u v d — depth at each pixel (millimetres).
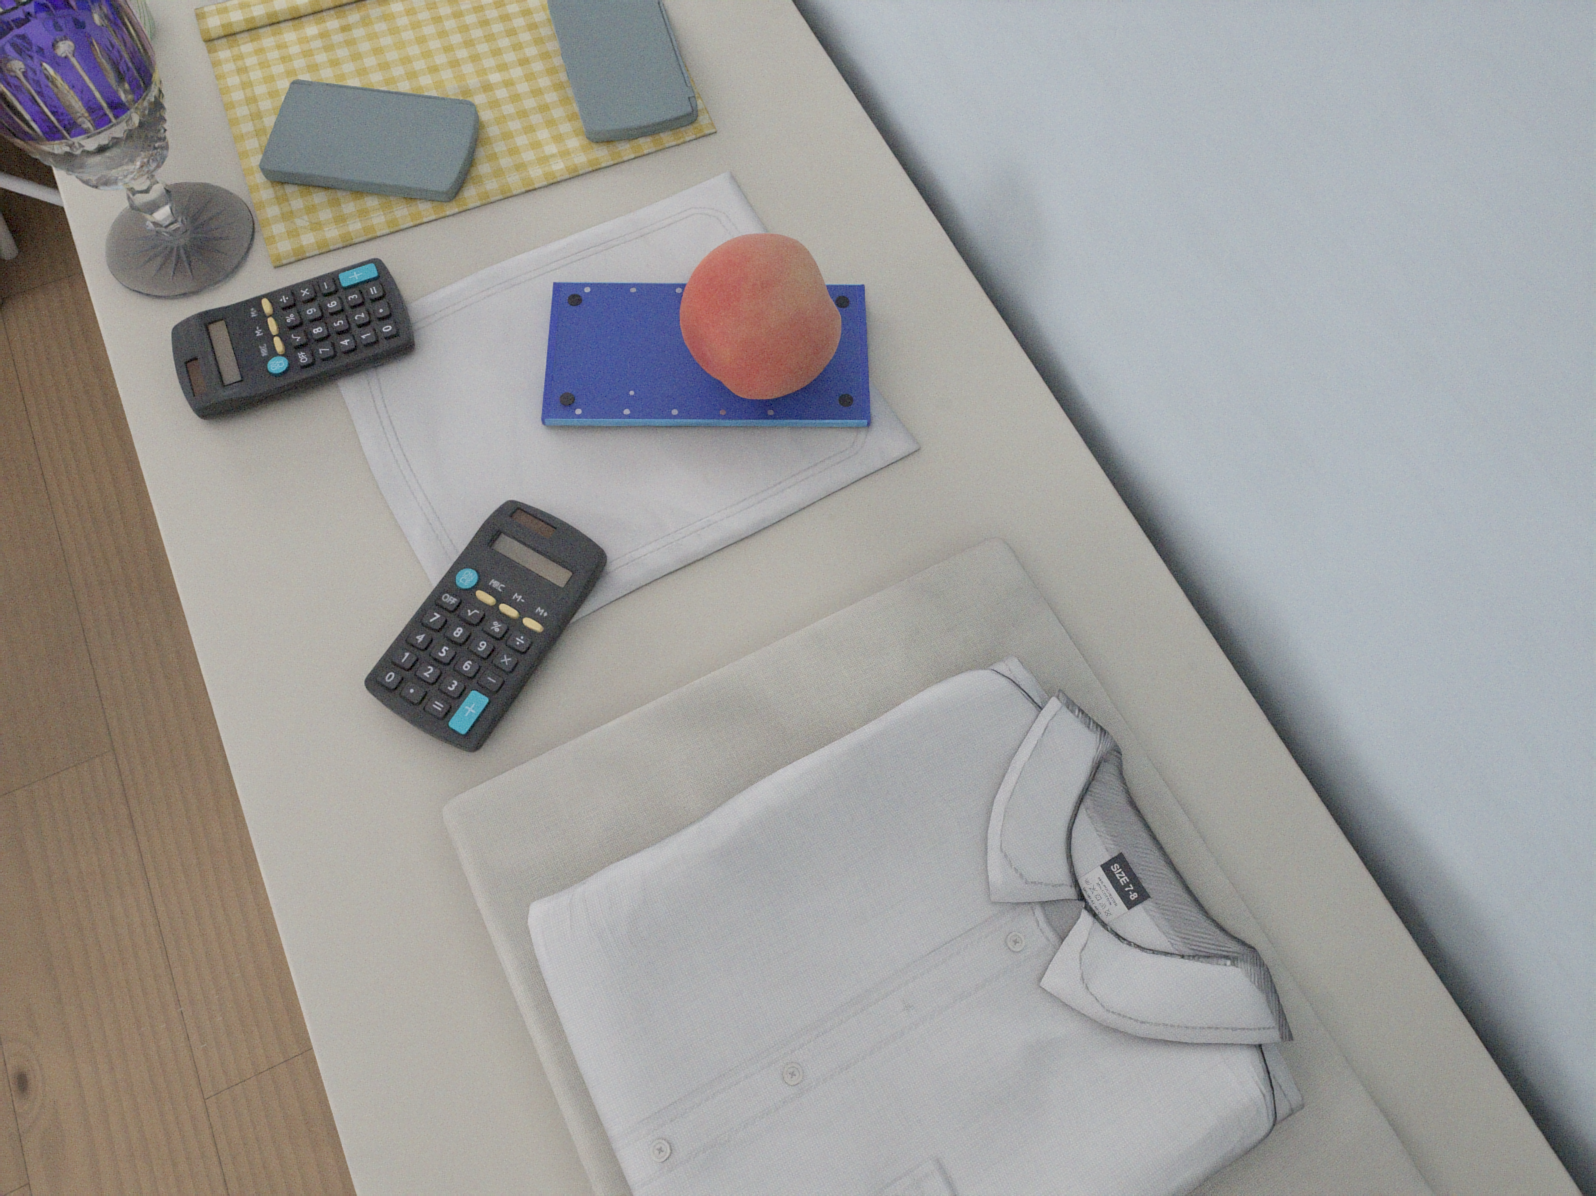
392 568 558
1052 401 606
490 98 678
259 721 525
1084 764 489
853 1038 442
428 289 624
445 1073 469
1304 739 550
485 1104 465
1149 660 549
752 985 446
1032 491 584
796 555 566
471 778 518
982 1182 419
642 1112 426
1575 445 347
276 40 690
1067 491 585
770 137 674
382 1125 461
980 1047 440
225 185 648
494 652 525
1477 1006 507
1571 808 408
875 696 515
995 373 612
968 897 464
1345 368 424
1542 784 416
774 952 452
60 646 1435
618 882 449
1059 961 455
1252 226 440
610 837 487
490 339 610
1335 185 393
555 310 607
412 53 691
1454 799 465
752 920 454
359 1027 475
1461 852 475
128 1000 1273
